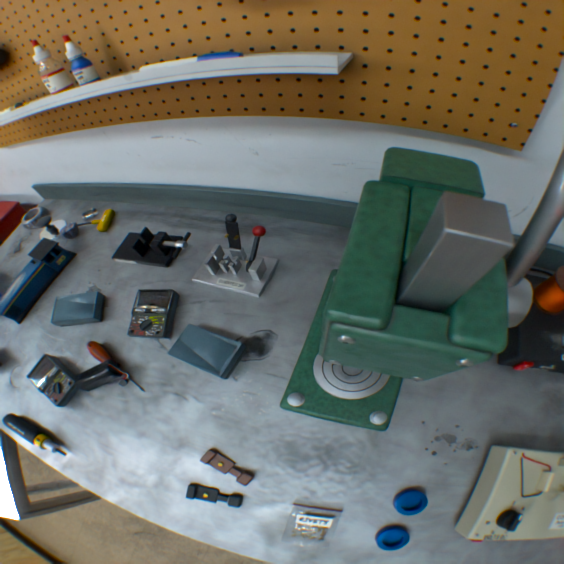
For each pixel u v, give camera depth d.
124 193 0.640
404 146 0.354
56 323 0.479
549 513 0.189
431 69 0.217
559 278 0.298
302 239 0.546
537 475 0.230
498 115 0.237
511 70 0.175
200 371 0.431
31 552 0.676
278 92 0.308
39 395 0.429
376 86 0.263
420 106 0.269
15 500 0.370
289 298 0.482
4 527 0.805
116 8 0.191
